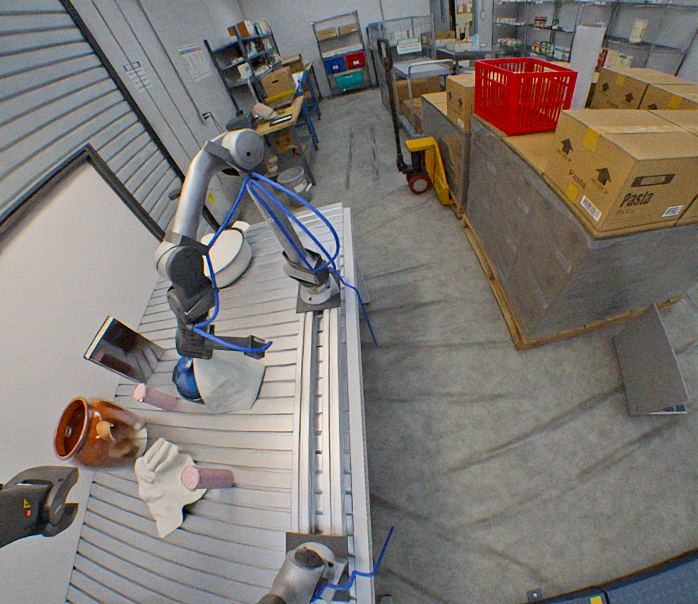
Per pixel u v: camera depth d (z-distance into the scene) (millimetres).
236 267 916
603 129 485
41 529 171
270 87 2541
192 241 368
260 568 413
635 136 448
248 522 479
